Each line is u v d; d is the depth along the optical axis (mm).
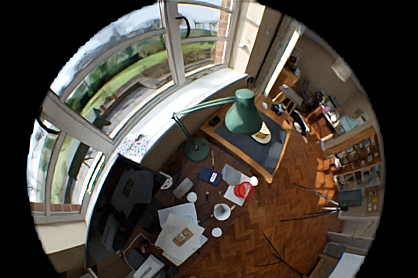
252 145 627
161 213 507
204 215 544
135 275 367
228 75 488
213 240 517
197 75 421
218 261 1114
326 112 941
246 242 1180
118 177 175
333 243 811
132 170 211
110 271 428
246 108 210
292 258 1084
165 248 481
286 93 843
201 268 1081
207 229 529
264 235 1176
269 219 1248
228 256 1133
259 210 1272
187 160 598
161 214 503
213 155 609
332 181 1436
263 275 1035
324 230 1170
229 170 567
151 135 373
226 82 463
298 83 1527
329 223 1201
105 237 185
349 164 809
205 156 586
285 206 1289
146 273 380
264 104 697
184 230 504
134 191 264
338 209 415
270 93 1675
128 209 275
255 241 1182
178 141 586
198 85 446
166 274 368
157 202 531
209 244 511
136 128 379
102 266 346
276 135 658
